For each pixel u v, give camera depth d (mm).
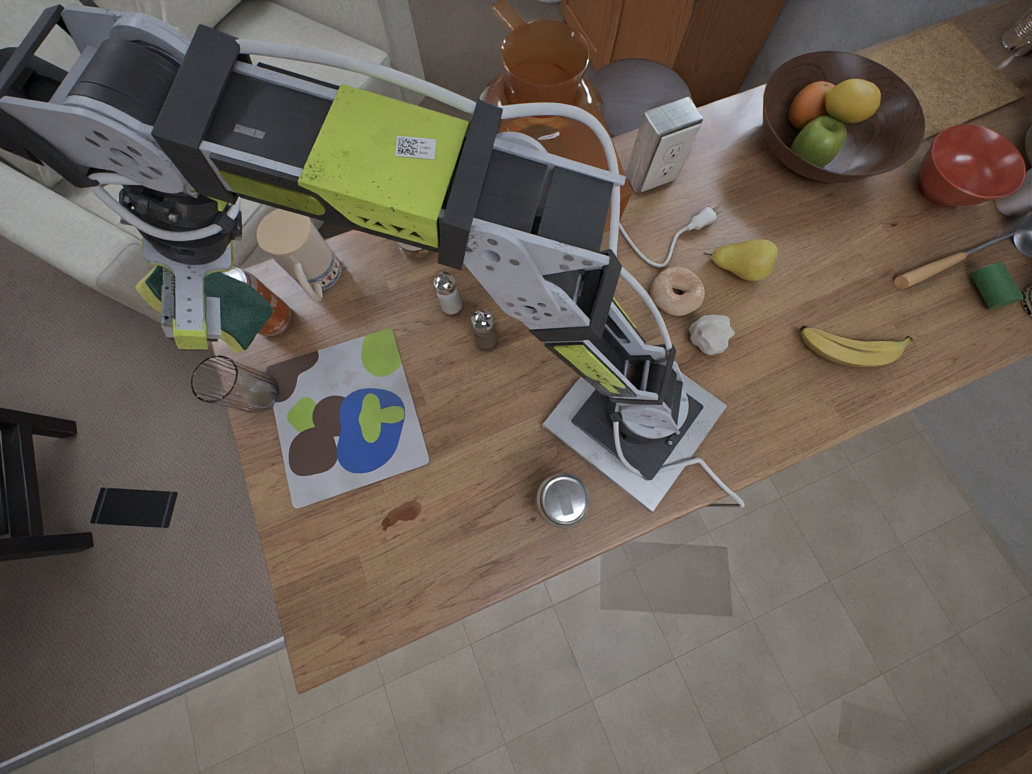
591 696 1358
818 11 1379
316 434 639
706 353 660
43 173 1274
